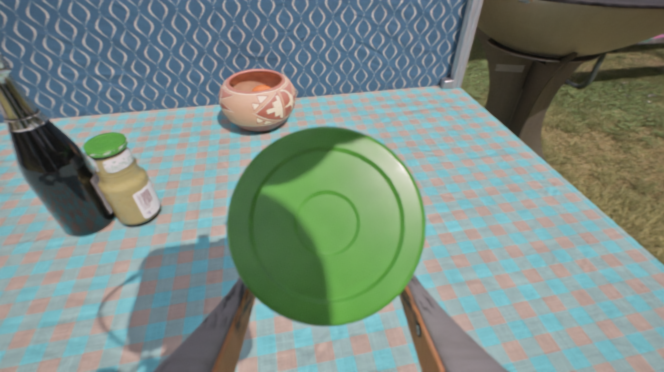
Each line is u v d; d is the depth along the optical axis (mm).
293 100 835
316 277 100
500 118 1749
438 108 972
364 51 968
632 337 466
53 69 836
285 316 98
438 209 655
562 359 443
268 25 873
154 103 939
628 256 572
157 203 626
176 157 780
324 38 922
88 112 918
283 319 482
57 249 574
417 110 962
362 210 103
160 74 894
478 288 523
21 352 444
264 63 932
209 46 876
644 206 1633
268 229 101
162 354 444
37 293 510
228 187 700
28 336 460
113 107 923
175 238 595
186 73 906
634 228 1540
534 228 619
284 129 878
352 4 882
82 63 840
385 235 102
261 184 102
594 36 1103
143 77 890
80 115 919
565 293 517
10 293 510
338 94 1037
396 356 444
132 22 807
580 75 2922
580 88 2663
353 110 959
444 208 658
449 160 779
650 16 985
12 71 820
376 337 463
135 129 872
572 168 1891
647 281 535
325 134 104
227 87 796
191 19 828
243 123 803
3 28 763
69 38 801
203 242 588
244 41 885
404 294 110
